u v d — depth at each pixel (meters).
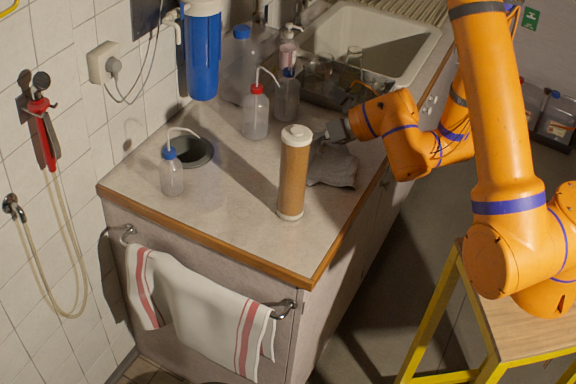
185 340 1.602
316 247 1.355
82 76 1.264
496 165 1.024
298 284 1.296
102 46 1.269
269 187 1.503
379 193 1.831
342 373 2.045
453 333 2.196
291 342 1.489
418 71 2.005
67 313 1.533
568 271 1.117
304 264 1.314
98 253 1.593
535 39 3.143
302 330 1.484
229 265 1.402
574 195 1.101
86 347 1.688
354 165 1.551
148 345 1.959
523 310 1.220
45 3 1.053
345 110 1.526
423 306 2.297
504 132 1.008
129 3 1.316
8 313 1.274
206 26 1.480
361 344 2.147
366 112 1.464
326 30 2.293
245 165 1.563
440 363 2.087
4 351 1.290
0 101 1.042
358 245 1.817
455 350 2.134
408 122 1.427
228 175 1.529
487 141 1.028
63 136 1.279
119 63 1.272
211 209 1.429
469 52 1.018
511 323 1.192
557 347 1.137
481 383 1.208
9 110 1.078
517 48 3.245
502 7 0.998
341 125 1.495
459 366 2.076
